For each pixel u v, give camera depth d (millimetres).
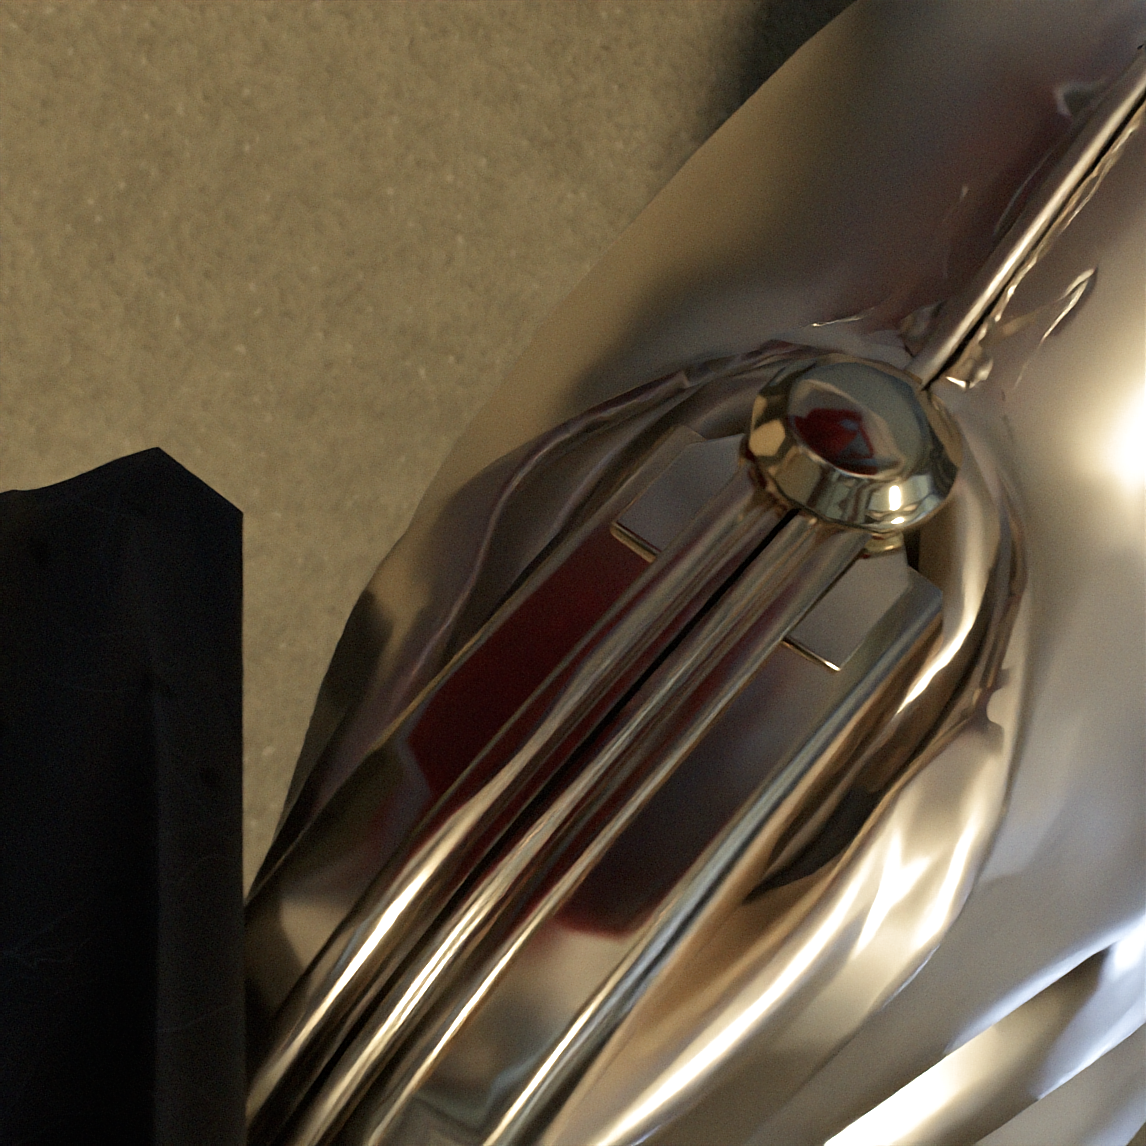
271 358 302
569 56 319
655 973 94
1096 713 104
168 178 288
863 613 99
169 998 85
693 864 94
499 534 106
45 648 97
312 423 307
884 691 99
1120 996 118
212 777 95
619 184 328
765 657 97
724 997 98
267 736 312
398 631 104
